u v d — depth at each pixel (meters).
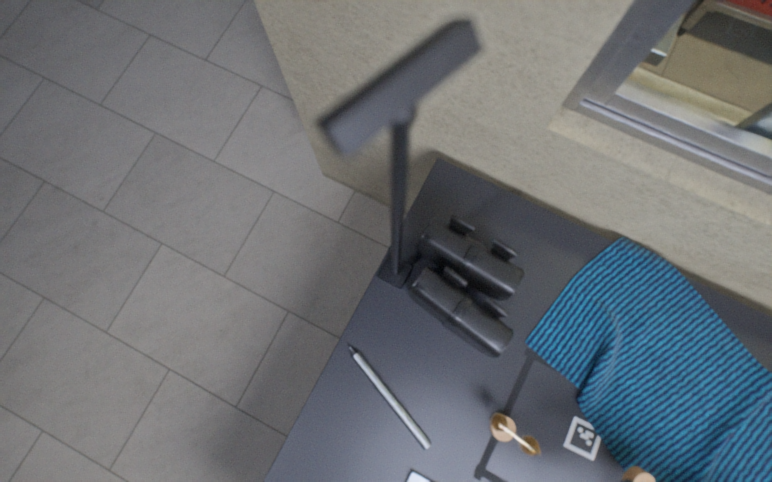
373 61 0.907
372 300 0.993
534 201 1.134
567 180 0.967
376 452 0.920
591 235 1.018
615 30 0.641
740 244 0.876
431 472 0.910
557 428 0.925
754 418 0.919
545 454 0.914
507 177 1.087
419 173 1.329
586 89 0.773
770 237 0.813
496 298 0.913
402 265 0.998
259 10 0.935
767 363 0.947
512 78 0.755
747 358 0.946
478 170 1.127
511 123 0.875
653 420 0.921
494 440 0.921
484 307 0.842
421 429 0.929
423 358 0.962
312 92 1.173
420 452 0.919
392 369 0.958
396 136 0.351
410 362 0.961
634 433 0.916
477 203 1.041
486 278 0.844
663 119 0.764
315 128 1.397
